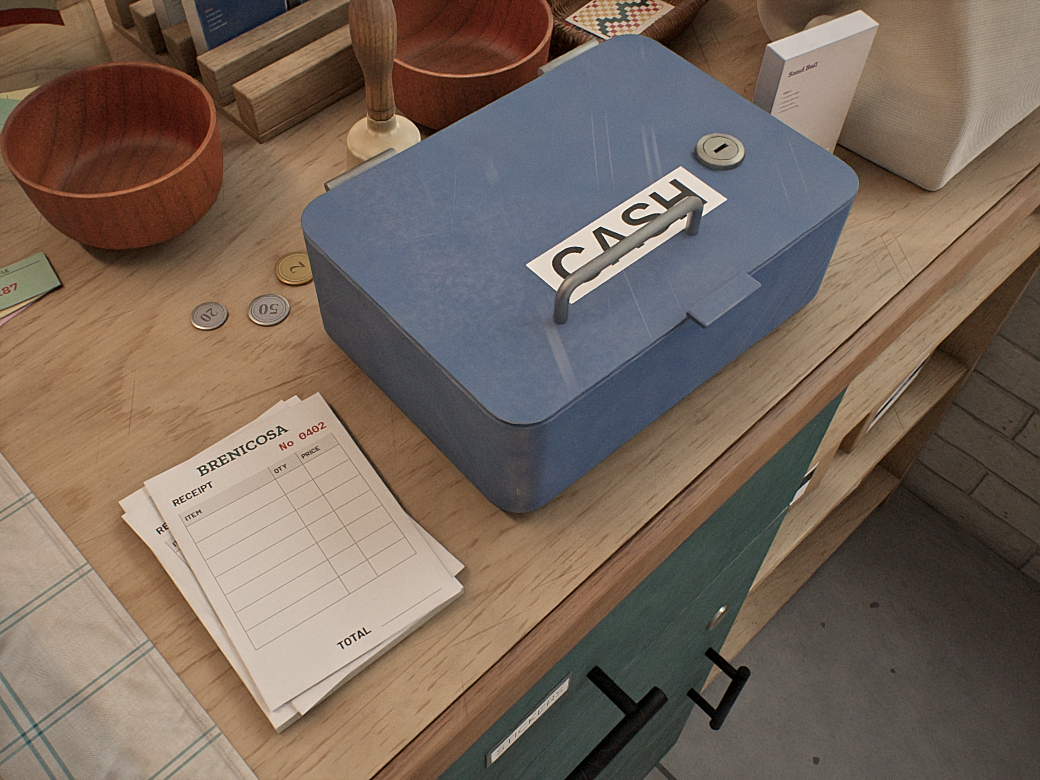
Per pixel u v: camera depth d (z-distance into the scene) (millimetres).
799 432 617
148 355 568
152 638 470
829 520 1430
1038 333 1225
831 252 553
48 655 464
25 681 457
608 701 713
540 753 653
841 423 886
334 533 493
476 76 614
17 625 472
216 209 638
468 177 524
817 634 1423
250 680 451
